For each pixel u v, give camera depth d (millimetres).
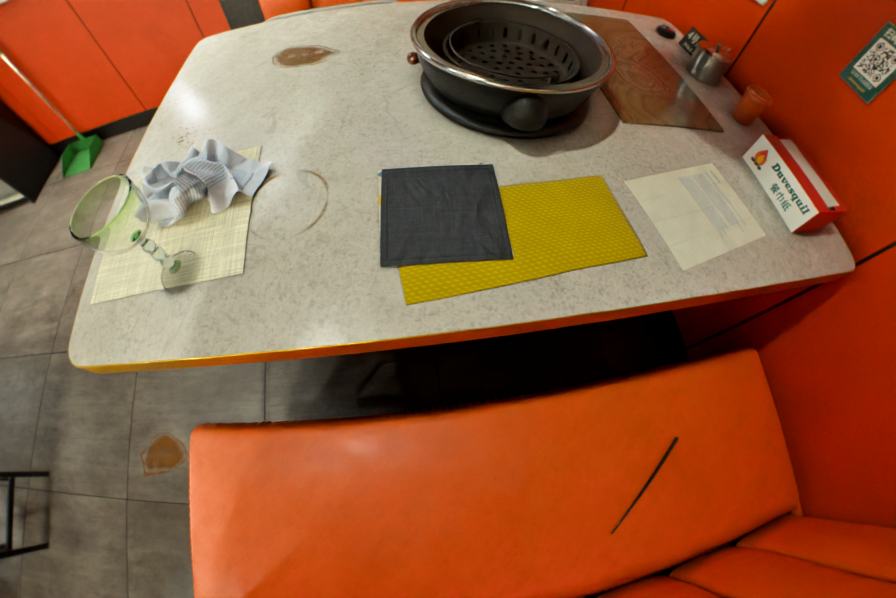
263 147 510
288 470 577
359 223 445
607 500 554
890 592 218
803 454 580
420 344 412
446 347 1149
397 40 650
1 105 1183
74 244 1330
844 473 474
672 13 791
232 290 405
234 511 537
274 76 601
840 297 498
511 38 574
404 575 507
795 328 615
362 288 407
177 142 528
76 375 1063
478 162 491
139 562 811
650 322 1187
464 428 622
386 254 422
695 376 657
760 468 557
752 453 571
